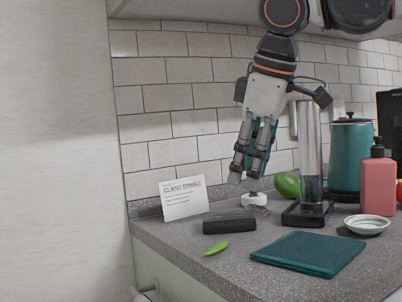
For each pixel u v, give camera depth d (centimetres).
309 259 51.3
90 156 87.8
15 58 78.2
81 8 82.9
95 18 84.5
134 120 90.5
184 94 95.2
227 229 72.7
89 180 88.3
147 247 82.1
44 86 81.7
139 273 91.0
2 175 79.9
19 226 82.5
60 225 86.4
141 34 88.8
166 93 93.1
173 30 92.3
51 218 85.4
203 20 94.2
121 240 93.1
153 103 92.0
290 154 112.6
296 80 111.1
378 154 68.3
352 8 34.5
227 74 100.0
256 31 103.0
